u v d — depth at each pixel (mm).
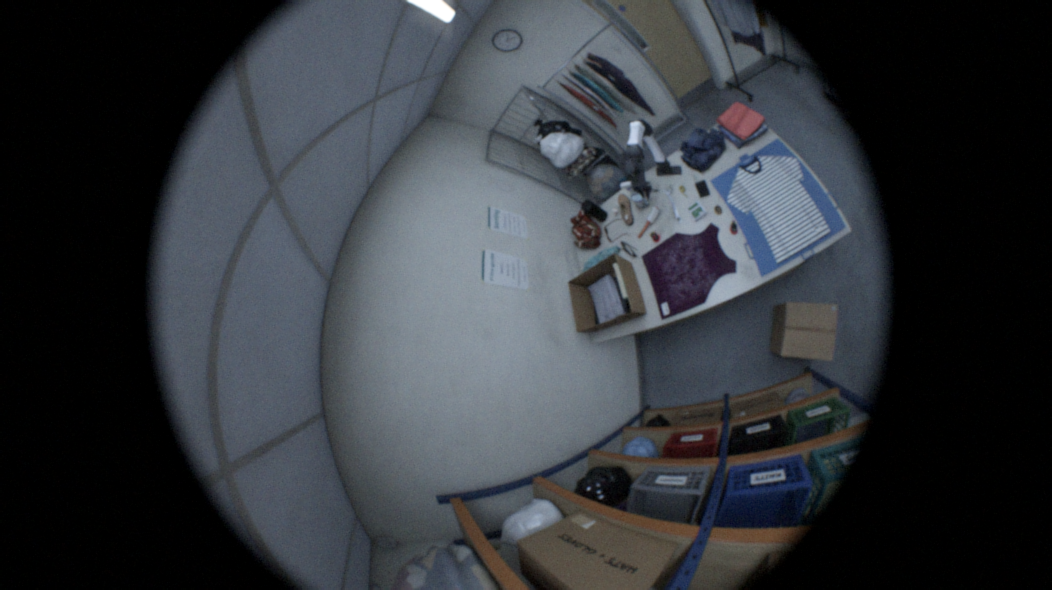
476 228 1118
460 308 912
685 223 746
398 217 863
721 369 852
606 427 1137
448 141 1271
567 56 706
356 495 236
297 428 156
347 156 380
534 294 1182
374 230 767
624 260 1023
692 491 182
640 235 1014
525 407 901
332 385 447
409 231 881
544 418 928
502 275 1102
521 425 849
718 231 556
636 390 1480
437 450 595
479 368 860
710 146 431
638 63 556
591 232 1321
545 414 941
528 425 867
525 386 946
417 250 879
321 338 475
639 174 659
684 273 754
